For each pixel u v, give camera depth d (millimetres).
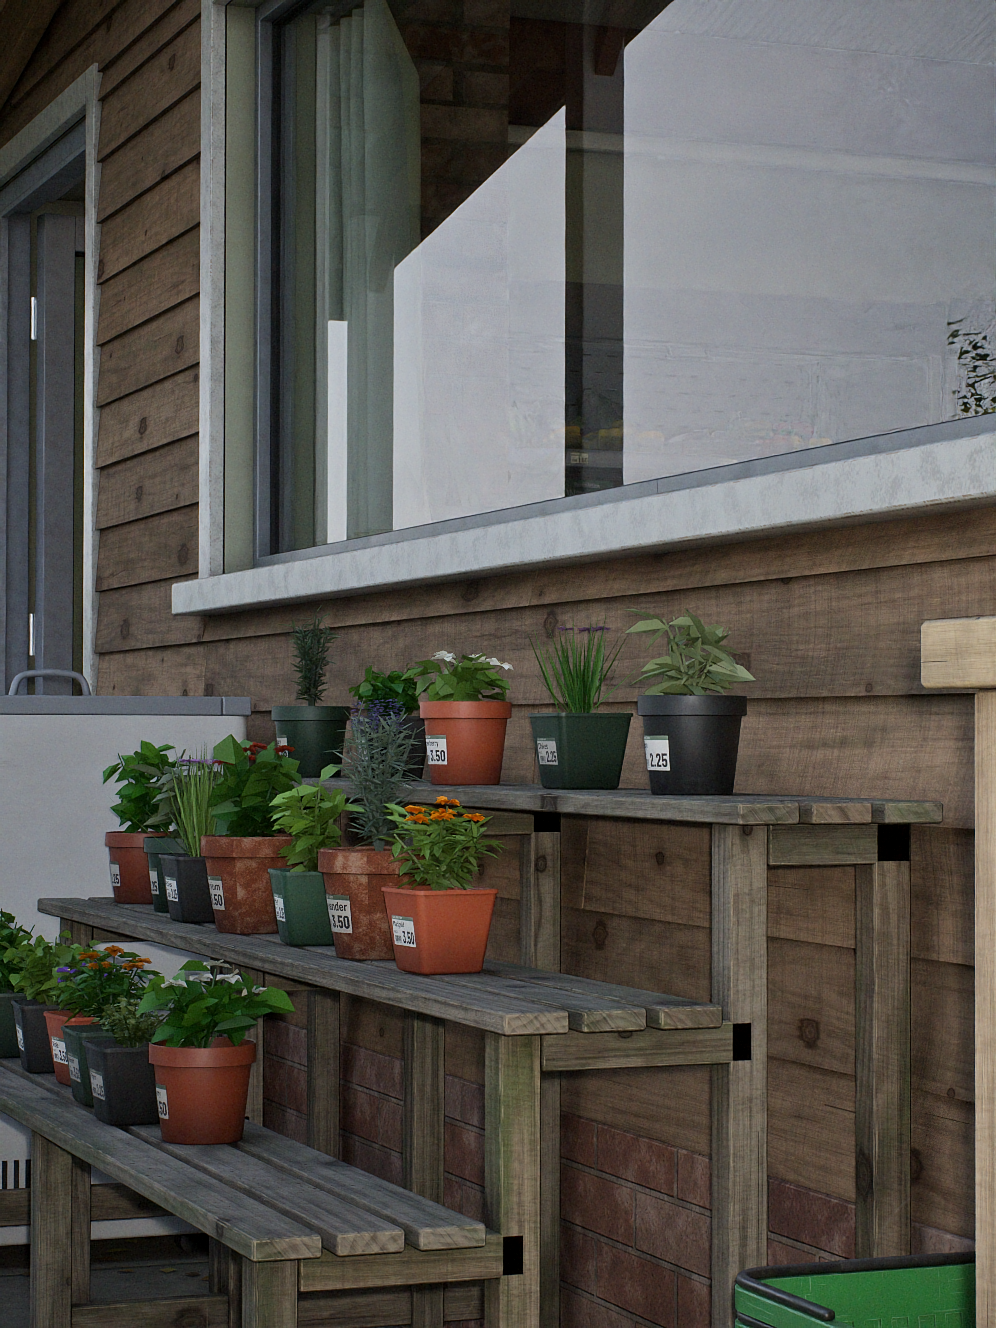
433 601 3996
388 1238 2438
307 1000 4293
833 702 2913
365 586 4103
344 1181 2704
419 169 4820
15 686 4462
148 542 5466
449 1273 2521
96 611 5841
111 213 5741
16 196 6710
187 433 5186
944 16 8436
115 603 5708
